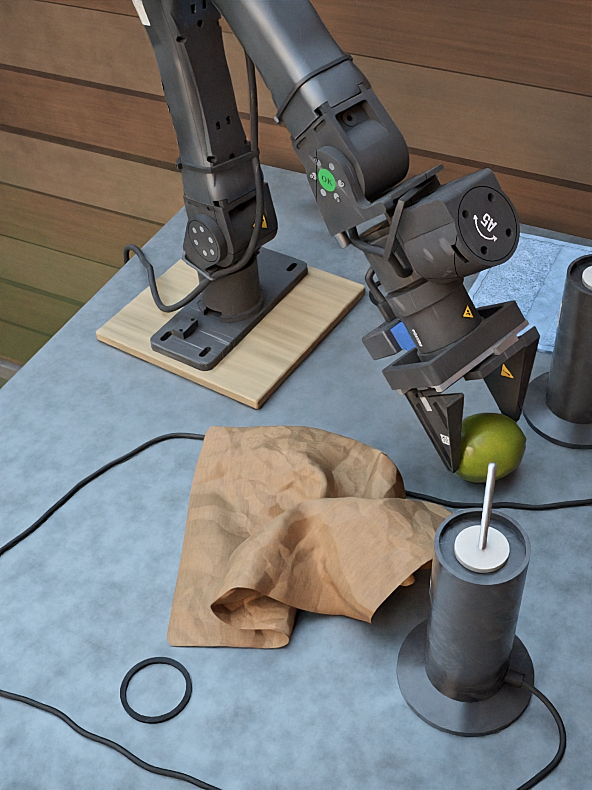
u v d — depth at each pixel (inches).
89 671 29.28
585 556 31.30
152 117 53.99
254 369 37.71
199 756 27.20
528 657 28.57
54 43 53.76
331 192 29.15
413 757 26.85
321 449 33.70
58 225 63.79
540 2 40.11
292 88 28.44
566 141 43.60
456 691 27.15
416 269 28.60
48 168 60.65
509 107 43.81
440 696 27.63
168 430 36.29
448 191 26.97
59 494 34.33
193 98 33.08
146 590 31.26
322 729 27.58
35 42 54.36
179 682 28.87
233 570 28.72
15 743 27.74
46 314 70.96
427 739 27.20
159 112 53.52
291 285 40.94
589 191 44.67
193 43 32.15
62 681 29.08
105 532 33.02
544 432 34.90
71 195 61.30
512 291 40.76
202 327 39.05
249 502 33.29
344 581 28.80
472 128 45.35
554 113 43.00
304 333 39.07
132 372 38.66
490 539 24.53
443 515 30.16
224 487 34.00
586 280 31.66
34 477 34.96
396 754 26.94
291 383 37.74
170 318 40.18
